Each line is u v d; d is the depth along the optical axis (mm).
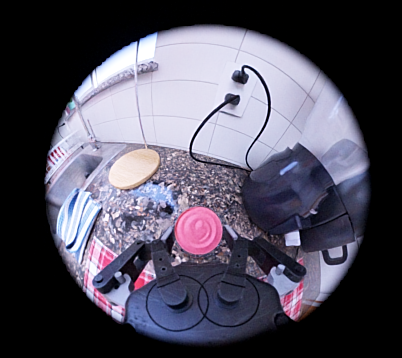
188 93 123
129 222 105
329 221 64
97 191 105
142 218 118
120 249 73
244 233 144
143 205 132
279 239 145
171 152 242
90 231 57
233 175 240
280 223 105
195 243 87
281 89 70
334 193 63
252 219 150
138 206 127
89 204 75
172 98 131
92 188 101
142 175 155
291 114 105
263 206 123
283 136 160
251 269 101
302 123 107
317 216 99
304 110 78
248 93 102
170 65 59
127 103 115
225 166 257
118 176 136
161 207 140
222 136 210
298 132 131
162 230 117
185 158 238
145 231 107
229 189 204
